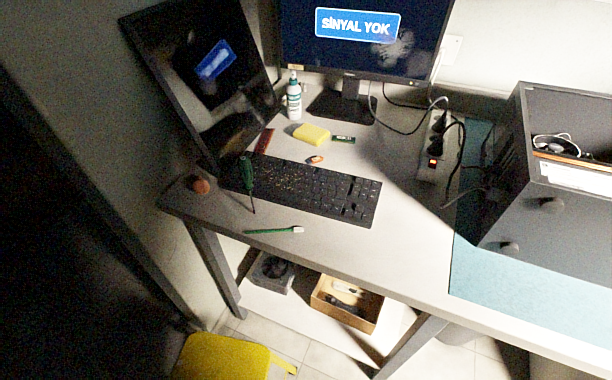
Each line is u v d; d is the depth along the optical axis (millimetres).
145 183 662
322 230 609
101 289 1425
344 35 780
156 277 889
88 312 1347
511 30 743
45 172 2029
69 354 1225
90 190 583
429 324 631
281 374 1162
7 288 1435
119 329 1292
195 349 811
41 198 1856
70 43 447
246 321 1309
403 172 726
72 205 1811
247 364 783
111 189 585
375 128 859
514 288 511
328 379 1147
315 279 1233
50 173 2021
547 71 771
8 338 1272
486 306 490
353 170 735
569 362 449
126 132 579
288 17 796
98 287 1432
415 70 781
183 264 892
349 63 828
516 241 519
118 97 543
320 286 1192
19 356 1222
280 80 1082
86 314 1341
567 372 952
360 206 627
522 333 462
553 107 661
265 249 606
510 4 711
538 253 517
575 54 725
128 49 534
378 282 527
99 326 1303
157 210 722
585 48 710
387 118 895
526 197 454
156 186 696
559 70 759
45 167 2066
